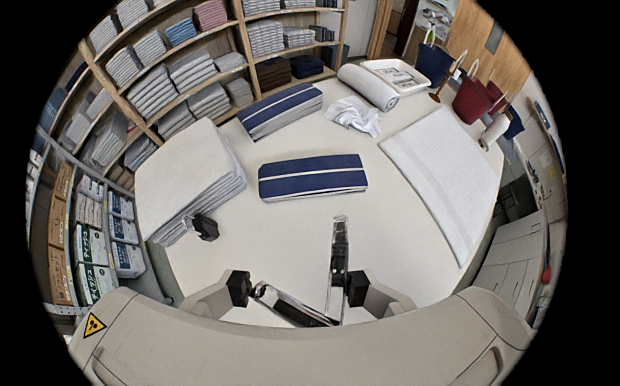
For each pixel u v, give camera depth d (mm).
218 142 255
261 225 282
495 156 325
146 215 223
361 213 282
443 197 278
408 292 235
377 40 1367
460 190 282
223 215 289
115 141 676
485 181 287
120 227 781
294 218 284
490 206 263
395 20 2034
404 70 414
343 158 290
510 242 577
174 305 922
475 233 247
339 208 287
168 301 929
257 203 294
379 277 248
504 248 627
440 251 252
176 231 260
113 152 714
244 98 1223
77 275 264
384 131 337
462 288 854
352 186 276
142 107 695
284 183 277
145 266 883
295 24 996
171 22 430
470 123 336
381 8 827
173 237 263
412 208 281
